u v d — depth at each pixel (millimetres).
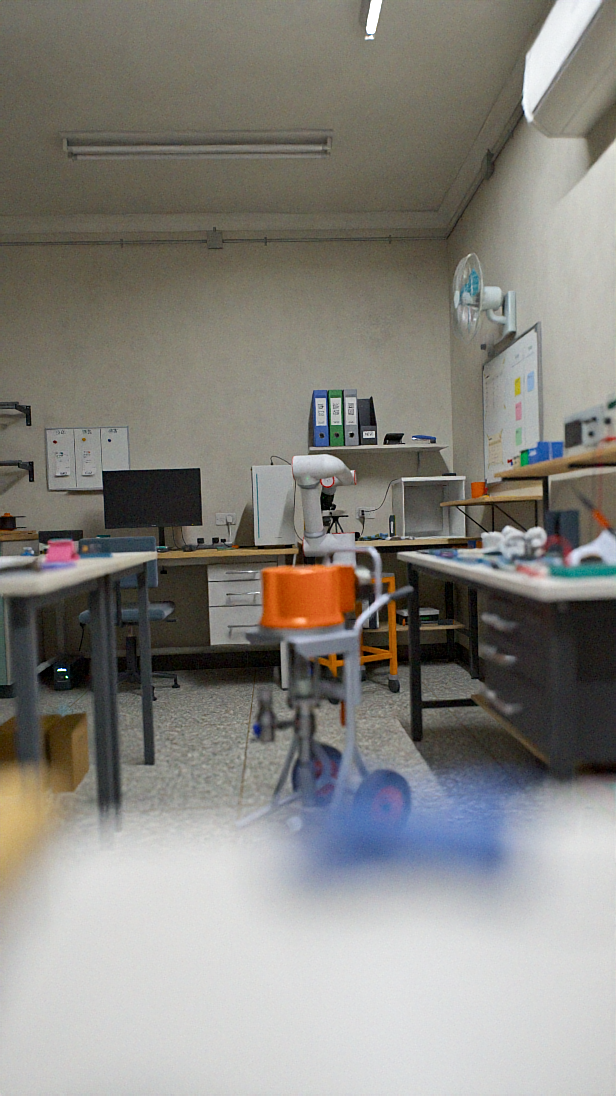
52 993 159
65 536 3820
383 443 4121
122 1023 149
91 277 4114
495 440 3403
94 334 4127
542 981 158
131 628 3673
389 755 2569
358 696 1867
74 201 3870
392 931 179
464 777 2326
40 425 4131
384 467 4243
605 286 2279
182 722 3096
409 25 2581
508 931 177
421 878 203
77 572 1535
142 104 3007
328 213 4103
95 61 2721
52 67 2748
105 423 4150
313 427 4078
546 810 2044
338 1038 143
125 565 2031
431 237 4186
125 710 3335
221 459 4192
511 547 2195
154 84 2874
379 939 176
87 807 2180
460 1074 132
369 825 227
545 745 1357
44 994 159
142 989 160
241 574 3585
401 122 3209
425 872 202
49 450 4129
